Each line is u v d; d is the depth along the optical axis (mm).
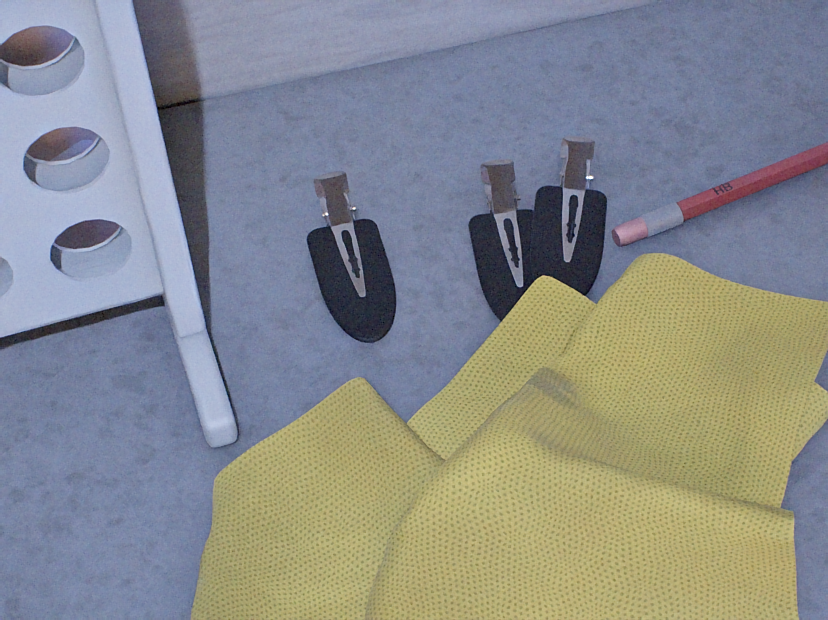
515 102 748
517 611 586
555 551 591
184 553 625
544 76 756
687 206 697
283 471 624
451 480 592
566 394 641
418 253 701
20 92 605
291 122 749
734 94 743
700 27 768
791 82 745
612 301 666
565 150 715
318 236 705
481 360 665
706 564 588
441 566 586
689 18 772
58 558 627
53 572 623
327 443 622
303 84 762
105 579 620
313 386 665
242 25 748
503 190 708
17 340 687
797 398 632
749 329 665
